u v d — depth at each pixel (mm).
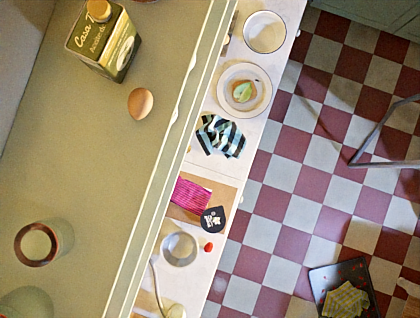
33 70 740
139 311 1703
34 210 735
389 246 2566
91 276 732
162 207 1313
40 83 740
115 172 736
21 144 737
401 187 2573
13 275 732
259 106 1705
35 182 736
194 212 1697
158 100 739
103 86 739
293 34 1728
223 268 2563
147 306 1704
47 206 735
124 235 734
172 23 742
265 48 1725
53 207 735
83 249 733
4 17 612
